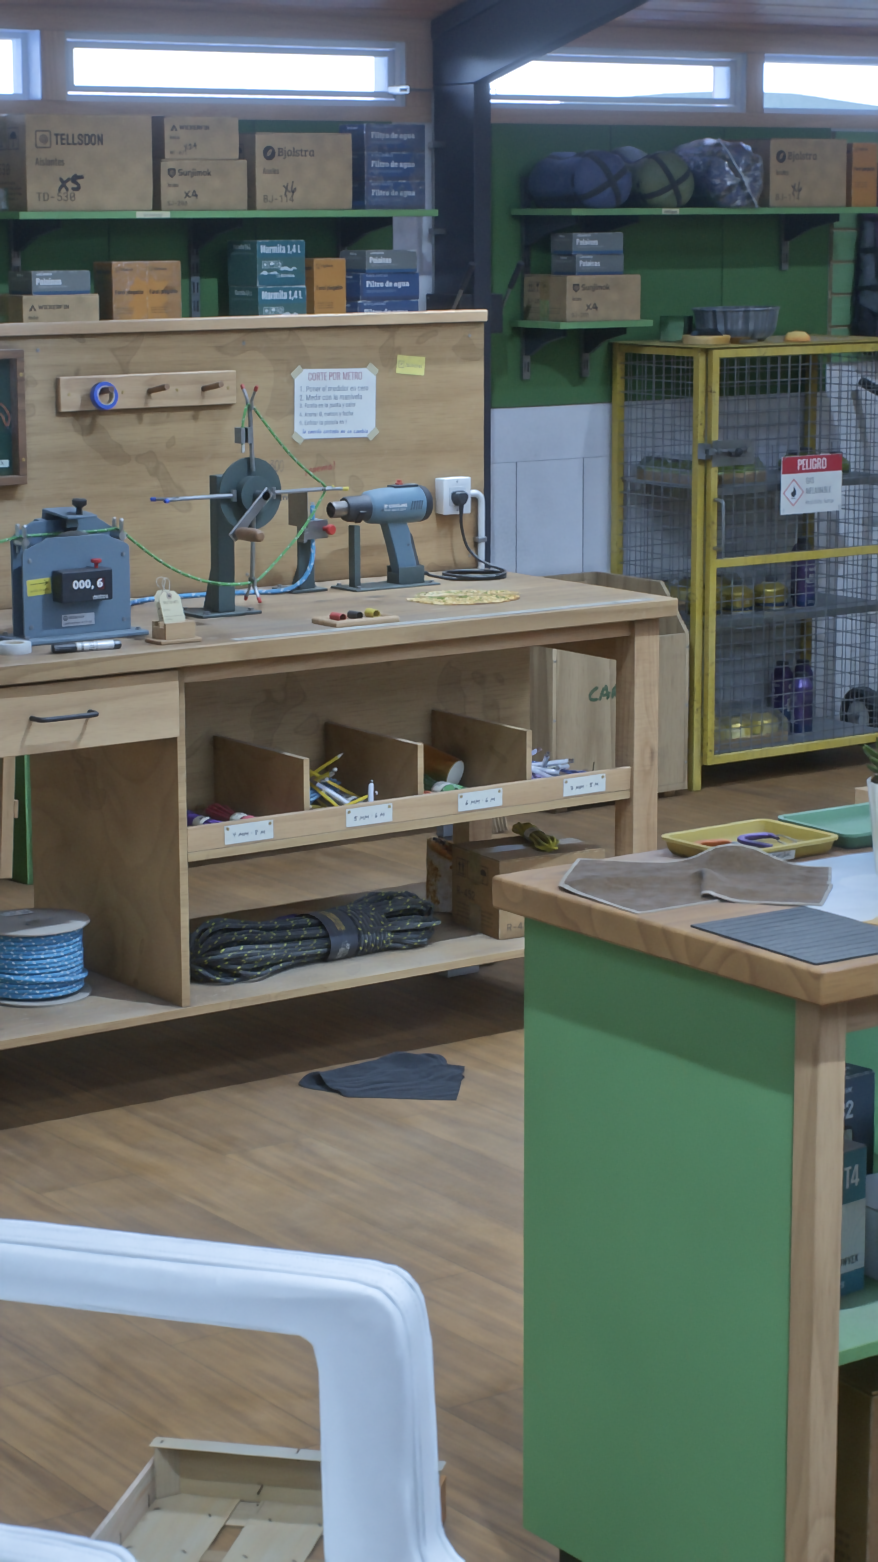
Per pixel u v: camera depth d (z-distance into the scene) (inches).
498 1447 170.58
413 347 267.05
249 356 257.58
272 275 322.64
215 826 232.23
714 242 369.25
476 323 270.55
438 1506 102.51
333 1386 100.41
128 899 237.86
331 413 263.11
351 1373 100.09
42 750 221.87
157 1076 243.00
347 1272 100.89
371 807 240.28
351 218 335.84
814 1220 131.16
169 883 232.43
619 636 252.55
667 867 147.24
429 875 263.85
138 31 320.49
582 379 360.79
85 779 241.34
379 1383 99.86
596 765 348.21
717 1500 139.42
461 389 270.67
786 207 360.09
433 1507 102.34
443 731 258.34
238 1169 219.63
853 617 392.12
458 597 252.56
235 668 231.39
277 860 322.28
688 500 354.80
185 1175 218.32
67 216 305.57
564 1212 146.51
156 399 252.30
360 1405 100.17
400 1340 99.59
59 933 232.85
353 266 330.86
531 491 359.35
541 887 143.59
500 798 247.54
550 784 250.38
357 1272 100.96
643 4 348.67
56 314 308.54
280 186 320.15
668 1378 141.37
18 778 310.16
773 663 362.00
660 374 367.47
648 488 369.48
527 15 327.64
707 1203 137.65
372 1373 99.86
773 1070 132.97
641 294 363.99
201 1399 177.54
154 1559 156.08
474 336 270.63
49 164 304.24
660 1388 141.94
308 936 244.96
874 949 130.99
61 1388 179.25
